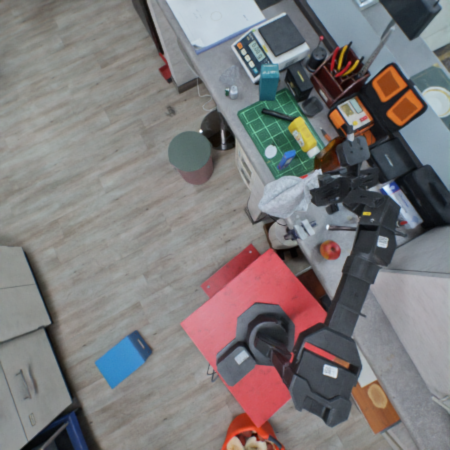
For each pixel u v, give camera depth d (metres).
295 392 0.334
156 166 1.913
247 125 0.869
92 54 2.086
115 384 1.521
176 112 1.983
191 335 0.769
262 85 0.807
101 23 2.134
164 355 1.692
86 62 2.075
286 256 1.782
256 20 0.933
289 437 1.597
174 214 1.849
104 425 1.631
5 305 1.406
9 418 1.202
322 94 0.866
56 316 1.749
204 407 1.635
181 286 1.764
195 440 1.605
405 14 0.716
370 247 0.370
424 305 0.546
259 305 0.771
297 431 1.601
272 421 1.614
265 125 0.868
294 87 0.850
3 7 2.182
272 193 0.777
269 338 0.663
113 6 2.159
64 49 2.100
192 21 0.938
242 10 0.942
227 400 1.639
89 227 1.847
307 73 0.900
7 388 1.259
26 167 1.935
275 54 0.821
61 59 2.085
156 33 1.877
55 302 1.765
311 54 0.853
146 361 1.689
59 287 1.781
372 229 0.396
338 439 1.589
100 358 1.548
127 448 1.606
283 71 0.903
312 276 0.901
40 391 1.408
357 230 0.397
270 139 0.859
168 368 1.679
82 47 2.099
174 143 1.583
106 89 2.030
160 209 1.858
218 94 0.894
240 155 1.575
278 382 0.743
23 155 1.952
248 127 0.868
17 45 2.116
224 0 0.951
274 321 0.706
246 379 0.746
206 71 0.910
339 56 0.835
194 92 2.009
